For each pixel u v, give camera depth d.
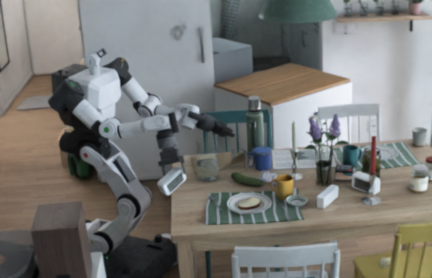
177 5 4.437
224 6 7.847
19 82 7.441
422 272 2.752
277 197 2.894
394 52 4.697
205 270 3.713
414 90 4.818
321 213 2.743
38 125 6.273
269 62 7.957
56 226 2.148
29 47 7.968
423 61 4.733
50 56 8.011
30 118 6.494
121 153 3.384
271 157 3.341
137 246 3.685
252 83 4.477
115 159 3.369
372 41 4.658
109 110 3.241
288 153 3.363
